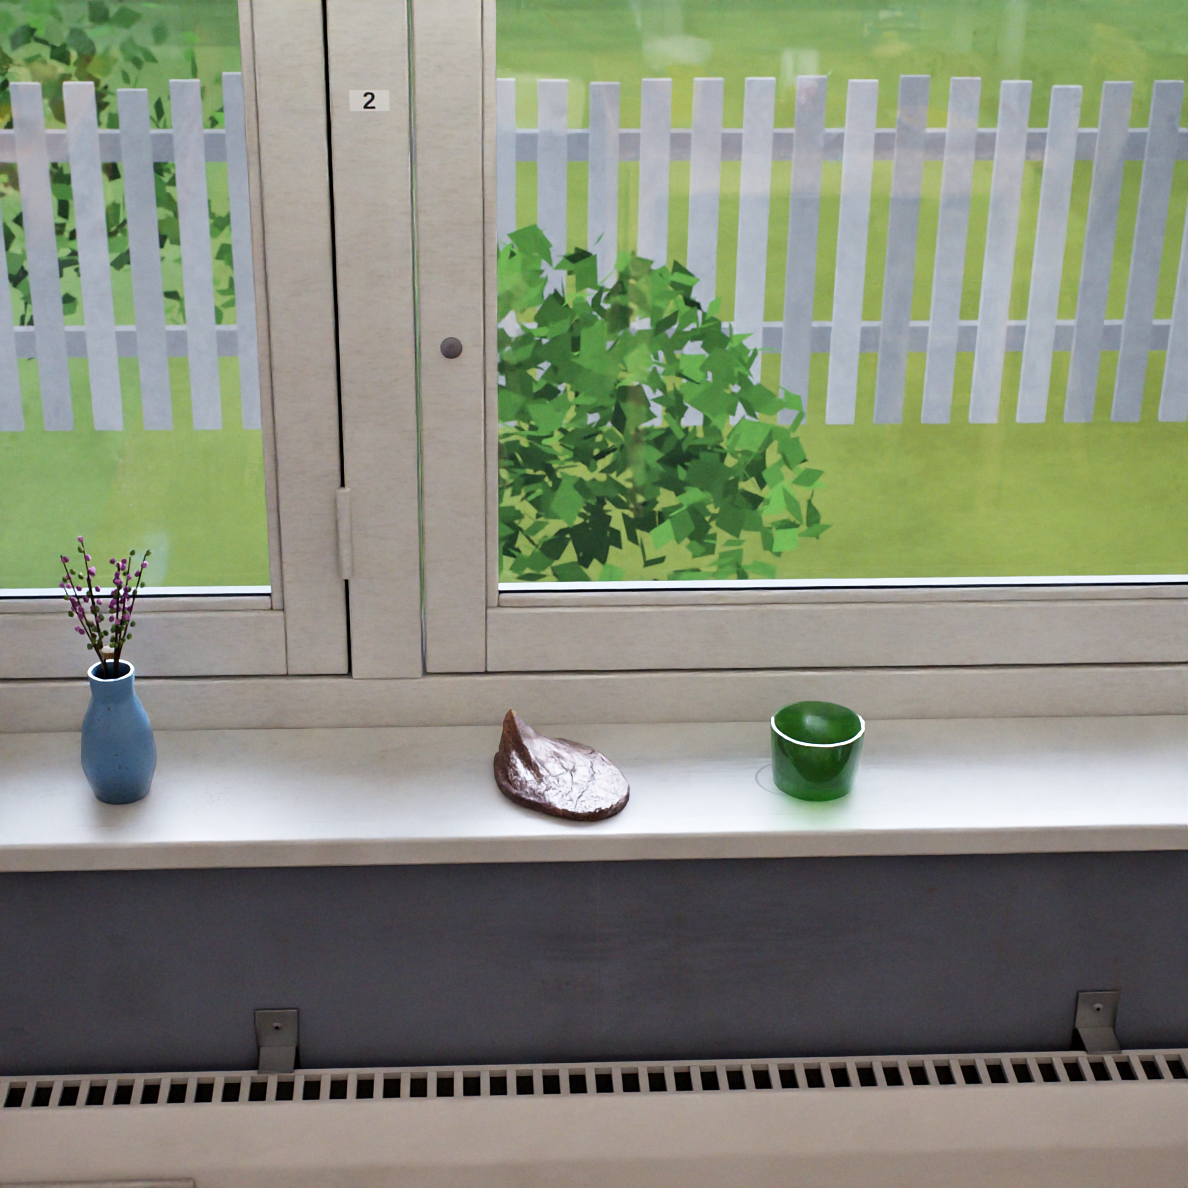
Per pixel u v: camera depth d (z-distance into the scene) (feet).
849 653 6.269
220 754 6.125
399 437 5.888
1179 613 6.268
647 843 5.796
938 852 5.857
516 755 5.968
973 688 6.328
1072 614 6.251
